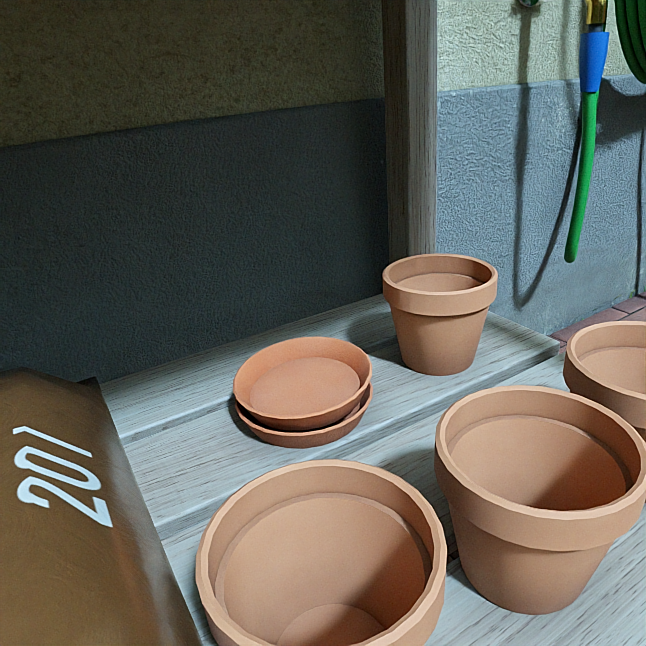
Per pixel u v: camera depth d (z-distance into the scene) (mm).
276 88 567
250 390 450
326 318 621
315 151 609
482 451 310
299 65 571
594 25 625
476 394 301
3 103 445
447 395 462
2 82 439
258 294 636
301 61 570
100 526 254
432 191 623
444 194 733
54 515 237
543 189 839
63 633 181
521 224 840
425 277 528
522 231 847
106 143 493
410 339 478
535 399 303
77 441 319
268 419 398
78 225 505
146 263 553
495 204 793
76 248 512
